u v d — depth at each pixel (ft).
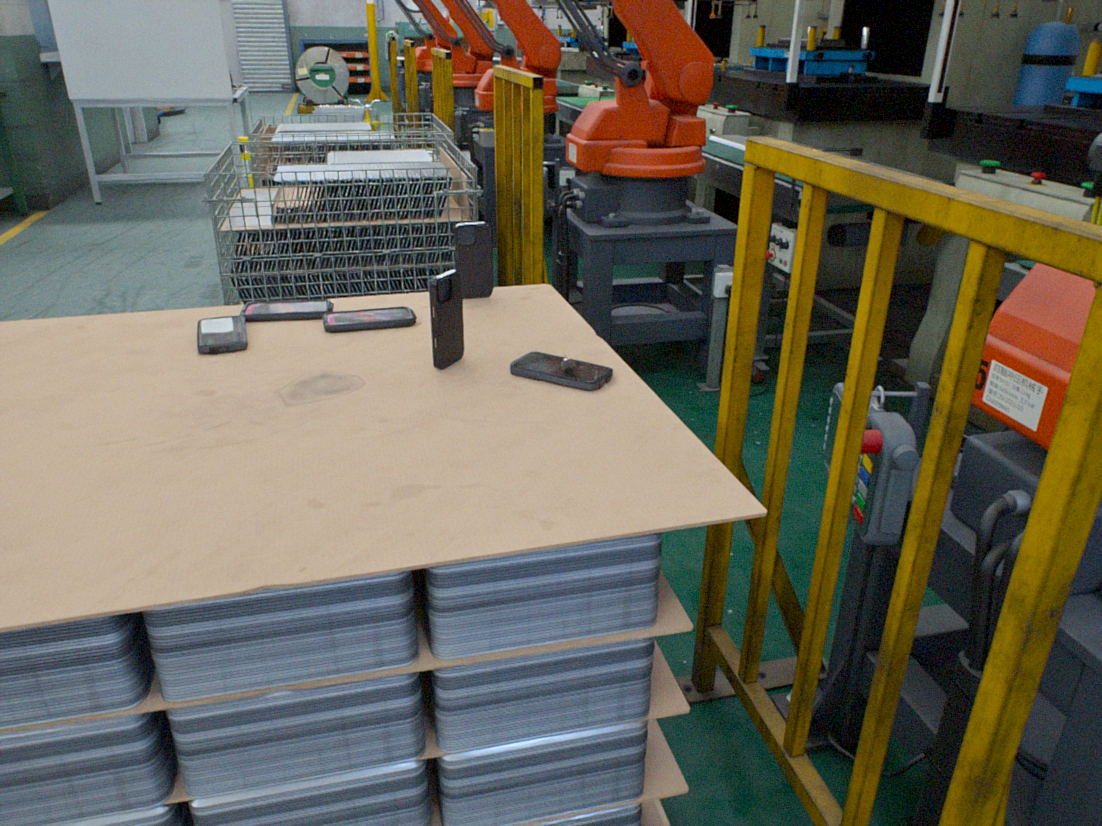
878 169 3.532
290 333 5.390
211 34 20.430
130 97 20.545
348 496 3.558
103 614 2.853
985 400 4.013
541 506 3.501
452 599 3.297
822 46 14.350
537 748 3.752
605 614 3.516
